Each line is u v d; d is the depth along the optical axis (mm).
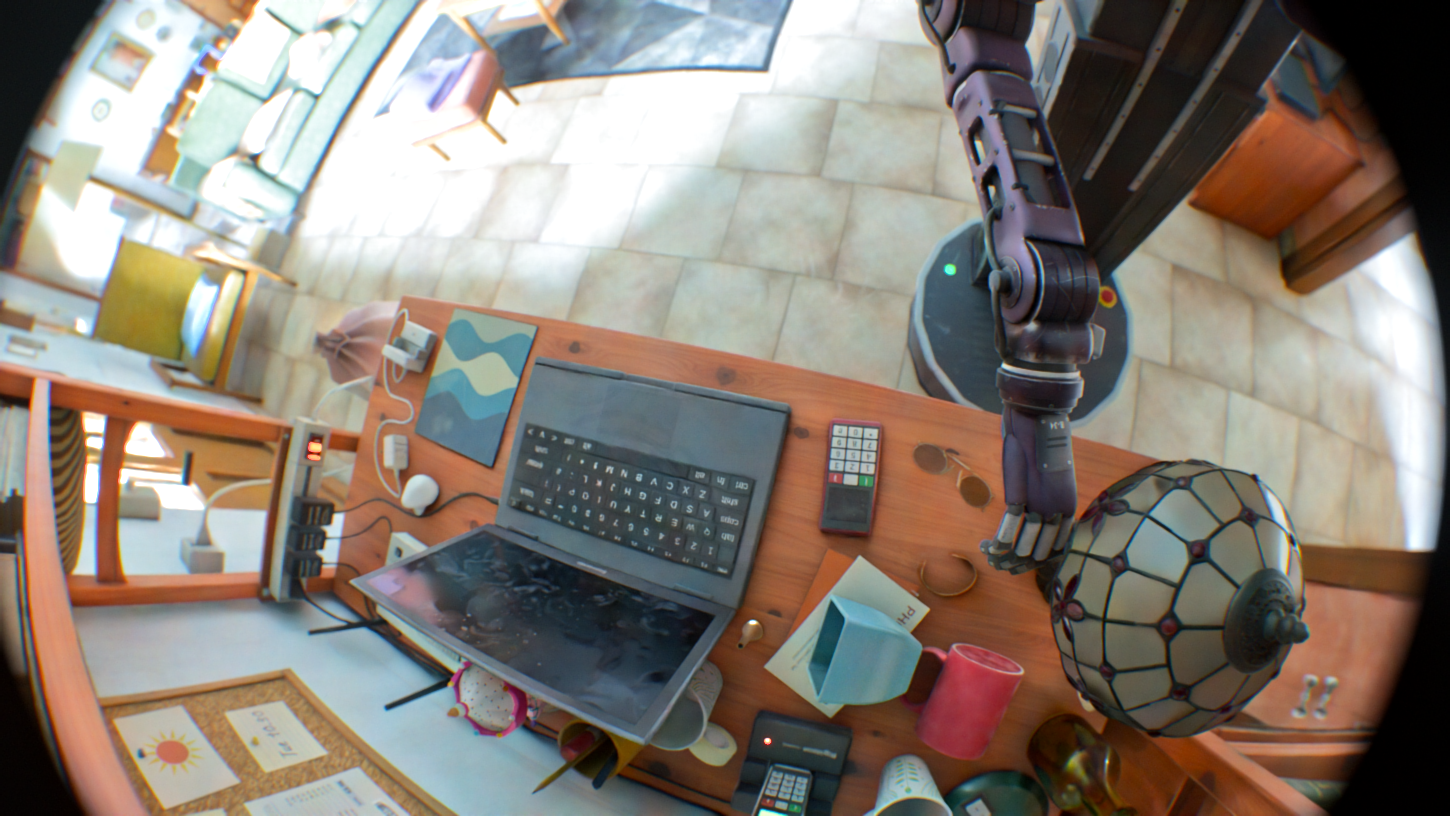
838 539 525
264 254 2108
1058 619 282
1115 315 879
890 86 1355
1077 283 271
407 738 491
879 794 411
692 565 547
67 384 280
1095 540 263
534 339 672
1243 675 156
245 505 1148
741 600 530
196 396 1753
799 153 1408
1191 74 299
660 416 582
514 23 1730
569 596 487
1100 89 390
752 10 1548
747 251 1408
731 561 535
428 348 718
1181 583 192
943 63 318
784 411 544
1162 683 190
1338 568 545
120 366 1532
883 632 413
